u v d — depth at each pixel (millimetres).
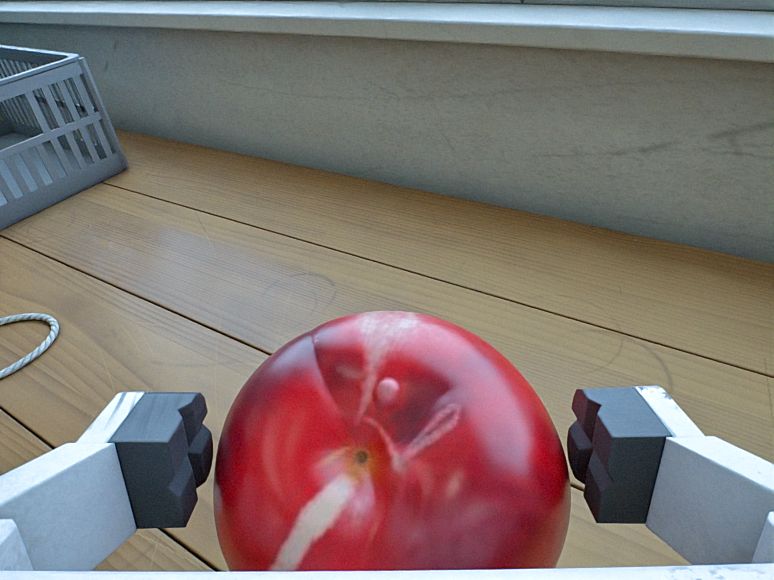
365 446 90
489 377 91
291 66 709
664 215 556
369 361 93
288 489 83
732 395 390
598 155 557
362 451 90
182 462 91
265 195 714
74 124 745
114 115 1007
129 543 345
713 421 374
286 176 754
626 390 94
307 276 559
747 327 442
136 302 552
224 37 744
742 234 524
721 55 426
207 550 336
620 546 314
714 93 469
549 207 624
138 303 551
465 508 76
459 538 75
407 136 674
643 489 86
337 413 91
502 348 451
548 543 84
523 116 577
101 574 50
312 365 96
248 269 580
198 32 765
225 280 568
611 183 567
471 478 78
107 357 490
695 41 430
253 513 83
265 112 785
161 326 518
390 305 509
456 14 546
